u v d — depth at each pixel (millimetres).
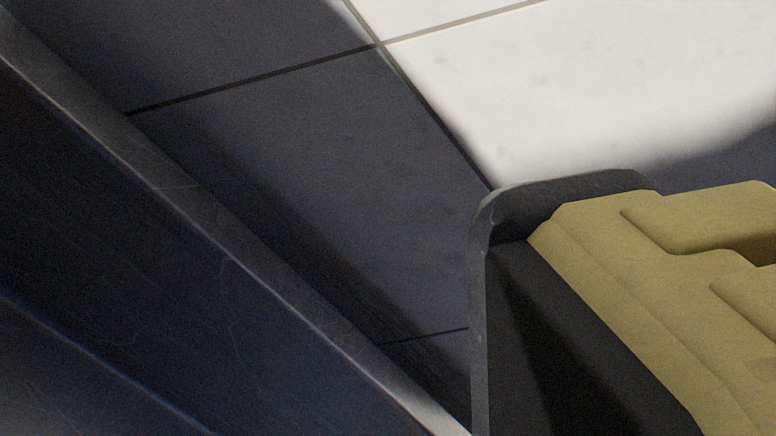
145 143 424
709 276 63
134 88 439
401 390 559
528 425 66
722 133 449
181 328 498
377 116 448
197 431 568
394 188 484
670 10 398
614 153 461
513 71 425
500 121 448
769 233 67
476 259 72
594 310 62
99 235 444
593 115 443
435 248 519
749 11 397
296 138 460
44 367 489
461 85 432
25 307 485
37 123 391
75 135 396
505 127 451
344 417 563
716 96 432
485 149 462
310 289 503
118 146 410
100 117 405
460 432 607
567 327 61
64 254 454
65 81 393
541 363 63
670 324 58
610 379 56
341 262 530
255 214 502
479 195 487
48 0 403
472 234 72
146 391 540
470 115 445
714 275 63
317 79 432
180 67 429
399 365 607
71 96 394
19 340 480
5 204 429
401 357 600
